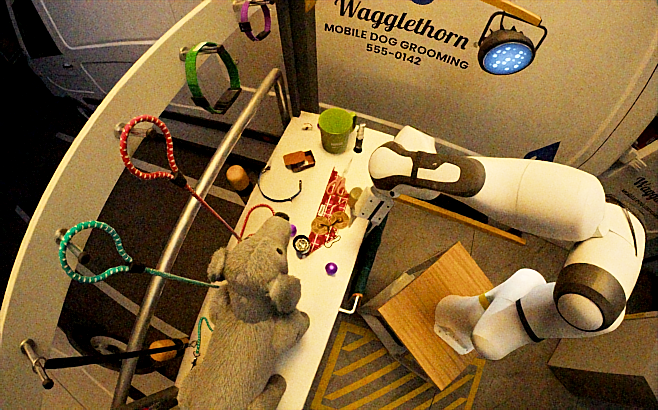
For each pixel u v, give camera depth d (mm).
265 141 1851
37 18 3849
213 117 1768
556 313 336
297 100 1020
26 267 196
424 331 825
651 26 330
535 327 388
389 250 1742
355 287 940
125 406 469
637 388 704
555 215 259
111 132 291
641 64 451
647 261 1604
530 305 408
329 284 879
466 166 350
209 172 712
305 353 800
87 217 291
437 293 869
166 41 315
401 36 846
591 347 1152
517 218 315
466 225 1804
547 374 1423
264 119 1618
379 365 1491
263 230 505
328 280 883
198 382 469
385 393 1428
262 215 957
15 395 157
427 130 1256
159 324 2011
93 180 286
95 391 971
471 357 791
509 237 1725
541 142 988
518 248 1760
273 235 503
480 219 1805
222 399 442
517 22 618
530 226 302
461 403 1392
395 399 1414
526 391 1391
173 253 638
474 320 627
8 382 150
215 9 375
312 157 1036
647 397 642
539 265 1714
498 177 327
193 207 680
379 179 494
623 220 225
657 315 778
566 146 927
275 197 982
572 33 541
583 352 1190
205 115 1771
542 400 1355
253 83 1334
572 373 1205
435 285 879
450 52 829
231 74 454
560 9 500
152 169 2546
